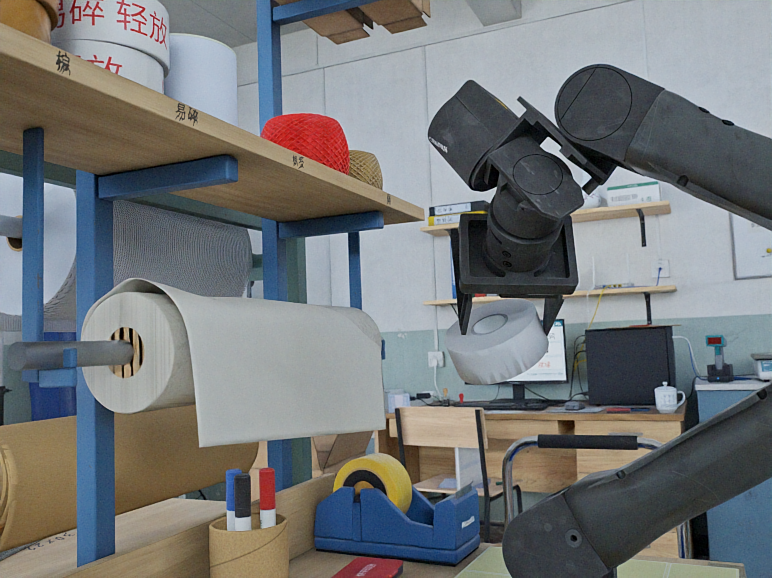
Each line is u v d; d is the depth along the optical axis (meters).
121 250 0.874
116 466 0.892
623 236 3.662
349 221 0.934
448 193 4.066
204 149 0.614
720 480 0.453
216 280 1.150
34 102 0.485
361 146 4.313
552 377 3.513
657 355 3.201
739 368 3.408
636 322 3.610
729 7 3.525
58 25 0.544
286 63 4.572
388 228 4.206
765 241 3.386
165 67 0.598
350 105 4.362
